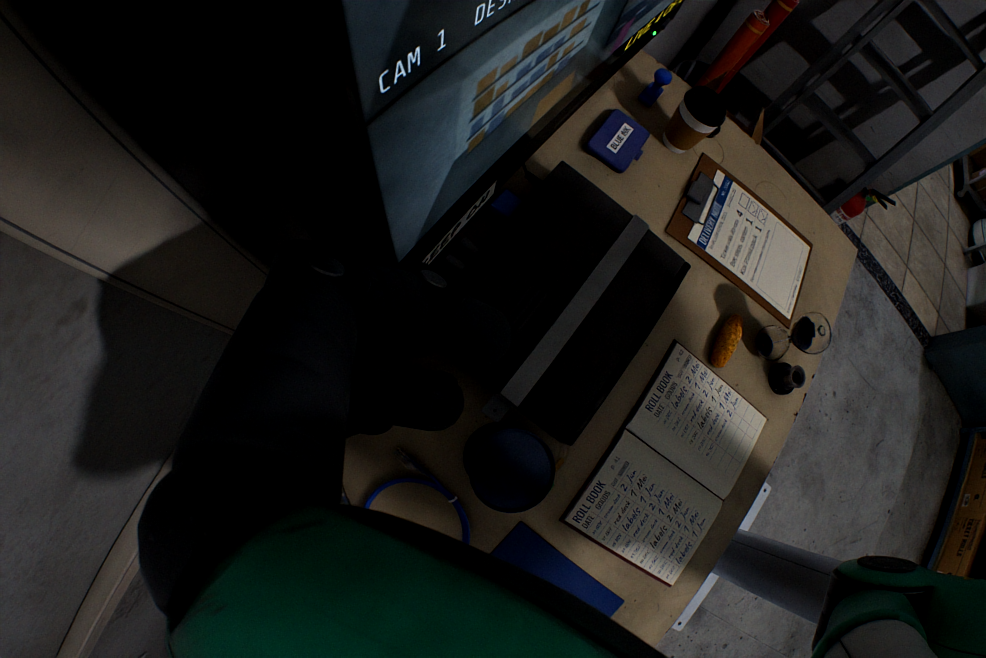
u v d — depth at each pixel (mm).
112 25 65
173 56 90
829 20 931
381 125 89
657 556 471
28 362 97
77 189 73
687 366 523
